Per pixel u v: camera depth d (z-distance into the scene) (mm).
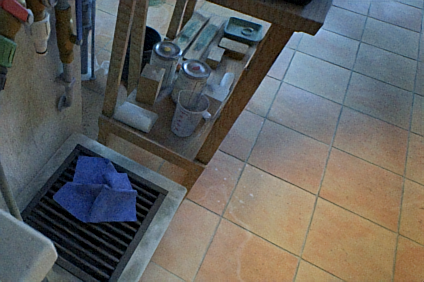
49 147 816
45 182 809
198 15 1196
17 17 295
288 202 1145
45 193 782
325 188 1181
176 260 1021
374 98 1442
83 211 753
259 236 1075
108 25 1665
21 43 512
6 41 317
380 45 1650
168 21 1701
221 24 1174
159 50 910
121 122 921
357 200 1158
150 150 933
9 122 598
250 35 1149
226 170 1210
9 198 464
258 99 1415
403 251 1060
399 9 1835
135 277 691
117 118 910
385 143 1304
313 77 1503
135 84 1026
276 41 574
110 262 940
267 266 1020
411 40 1681
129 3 674
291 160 1244
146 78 877
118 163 847
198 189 1162
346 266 1028
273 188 1174
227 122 746
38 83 618
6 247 142
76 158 851
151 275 993
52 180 799
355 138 1313
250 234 1076
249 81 651
